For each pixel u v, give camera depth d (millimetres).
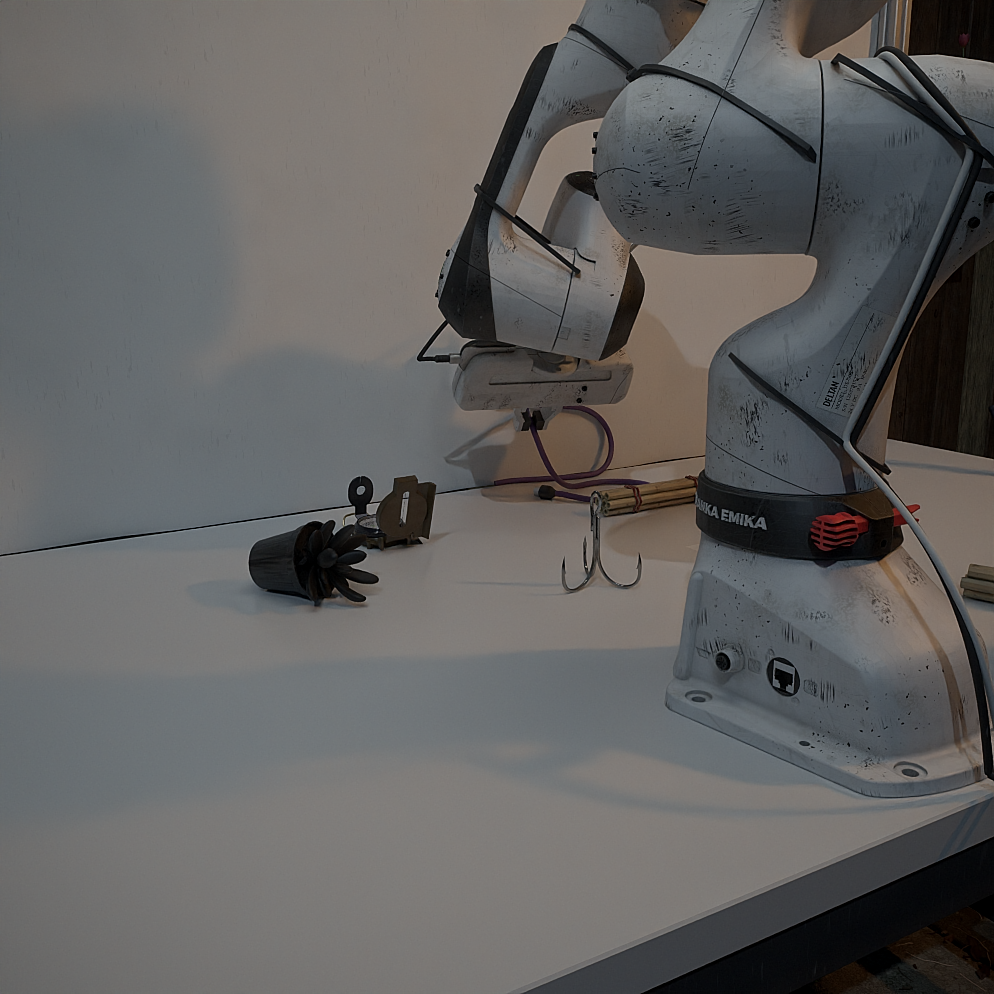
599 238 892
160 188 976
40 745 595
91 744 596
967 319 2796
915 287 540
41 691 669
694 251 603
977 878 555
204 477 1055
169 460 1034
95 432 998
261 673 692
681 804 522
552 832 499
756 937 457
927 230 543
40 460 976
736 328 1363
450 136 1110
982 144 527
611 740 591
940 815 509
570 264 868
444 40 1084
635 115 566
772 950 480
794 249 590
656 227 587
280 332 1064
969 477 1230
